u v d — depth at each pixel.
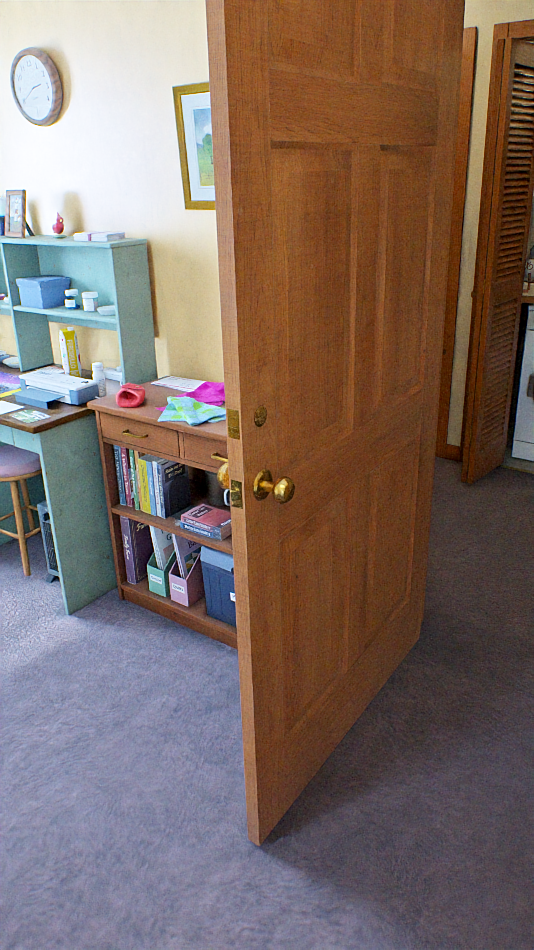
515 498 3.451
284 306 1.314
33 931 1.517
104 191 2.617
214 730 2.068
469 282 3.547
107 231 2.578
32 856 1.690
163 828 1.758
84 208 2.708
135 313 2.566
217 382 2.599
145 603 2.646
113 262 2.433
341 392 1.571
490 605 2.618
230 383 1.249
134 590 2.643
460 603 2.636
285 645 1.602
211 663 2.353
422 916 1.528
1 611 2.664
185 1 2.151
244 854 1.684
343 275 1.473
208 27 1.040
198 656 2.388
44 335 3.014
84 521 2.591
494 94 2.915
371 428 1.742
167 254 2.537
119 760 1.969
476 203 3.398
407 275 1.743
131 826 1.765
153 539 2.572
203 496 2.624
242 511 1.339
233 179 1.112
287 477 1.336
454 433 3.874
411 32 1.511
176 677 2.291
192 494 2.643
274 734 1.632
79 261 2.768
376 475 1.841
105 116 2.494
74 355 2.800
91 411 2.489
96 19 2.374
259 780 1.615
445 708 2.125
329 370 1.505
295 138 1.230
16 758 1.983
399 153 1.591
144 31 2.276
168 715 2.130
